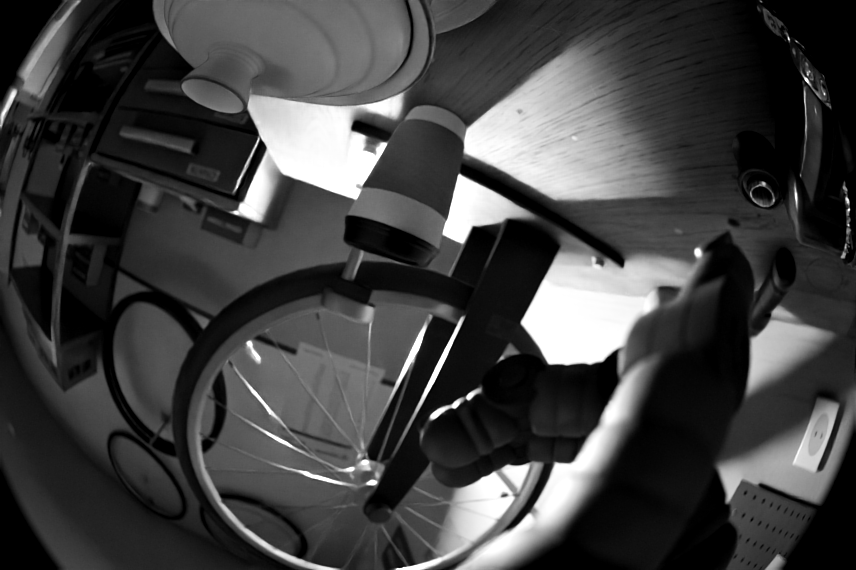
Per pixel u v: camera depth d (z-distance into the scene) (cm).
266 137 39.0
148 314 91.5
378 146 29.3
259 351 104.1
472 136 23.8
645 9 5.3
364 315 32.1
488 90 16.9
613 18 7.0
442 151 20.4
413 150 20.0
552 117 16.9
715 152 10.1
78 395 76.9
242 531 36.3
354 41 5.9
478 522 65.7
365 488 38.4
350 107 24.9
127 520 64.3
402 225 19.6
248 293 35.5
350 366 111.8
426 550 78.1
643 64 8.6
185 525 95.8
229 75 5.6
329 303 31.4
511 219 37.1
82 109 60.9
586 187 23.7
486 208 36.8
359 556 119.0
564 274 60.0
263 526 107.0
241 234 81.2
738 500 12.7
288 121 31.4
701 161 11.8
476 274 47.8
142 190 72.8
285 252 104.0
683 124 10.3
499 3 9.3
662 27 5.6
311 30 5.2
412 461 36.7
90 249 67.7
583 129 16.5
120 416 87.1
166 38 5.6
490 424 5.2
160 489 88.1
